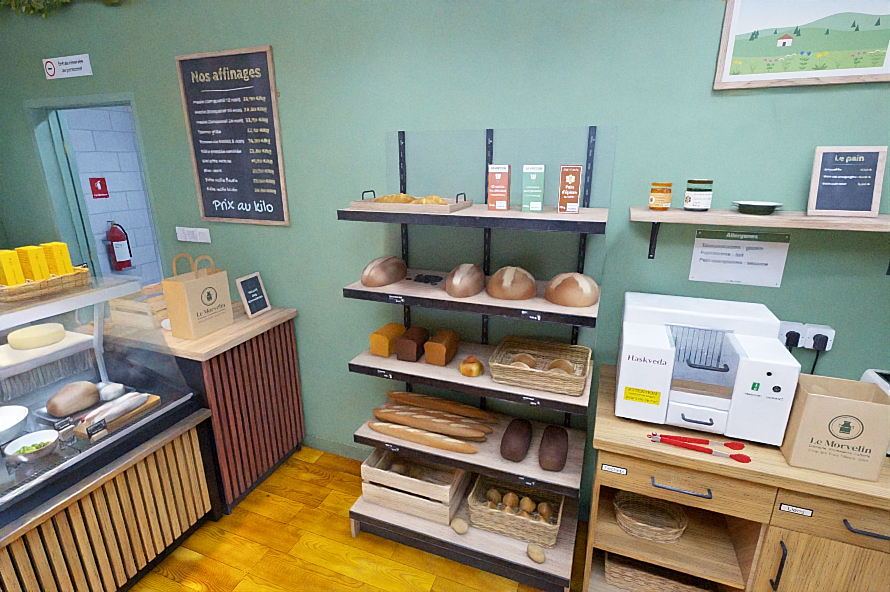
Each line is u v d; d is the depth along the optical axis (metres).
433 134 1.943
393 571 1.936
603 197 1.766
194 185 2.531
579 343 1.962
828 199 1.424
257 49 2.128
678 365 1.561
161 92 2.435
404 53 1.904
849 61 1.402
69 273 1.718
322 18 1.992
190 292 2.029
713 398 1.383
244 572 1.934
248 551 2.037
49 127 2.975
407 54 1.900
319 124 2.141
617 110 1.676
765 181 1.571
